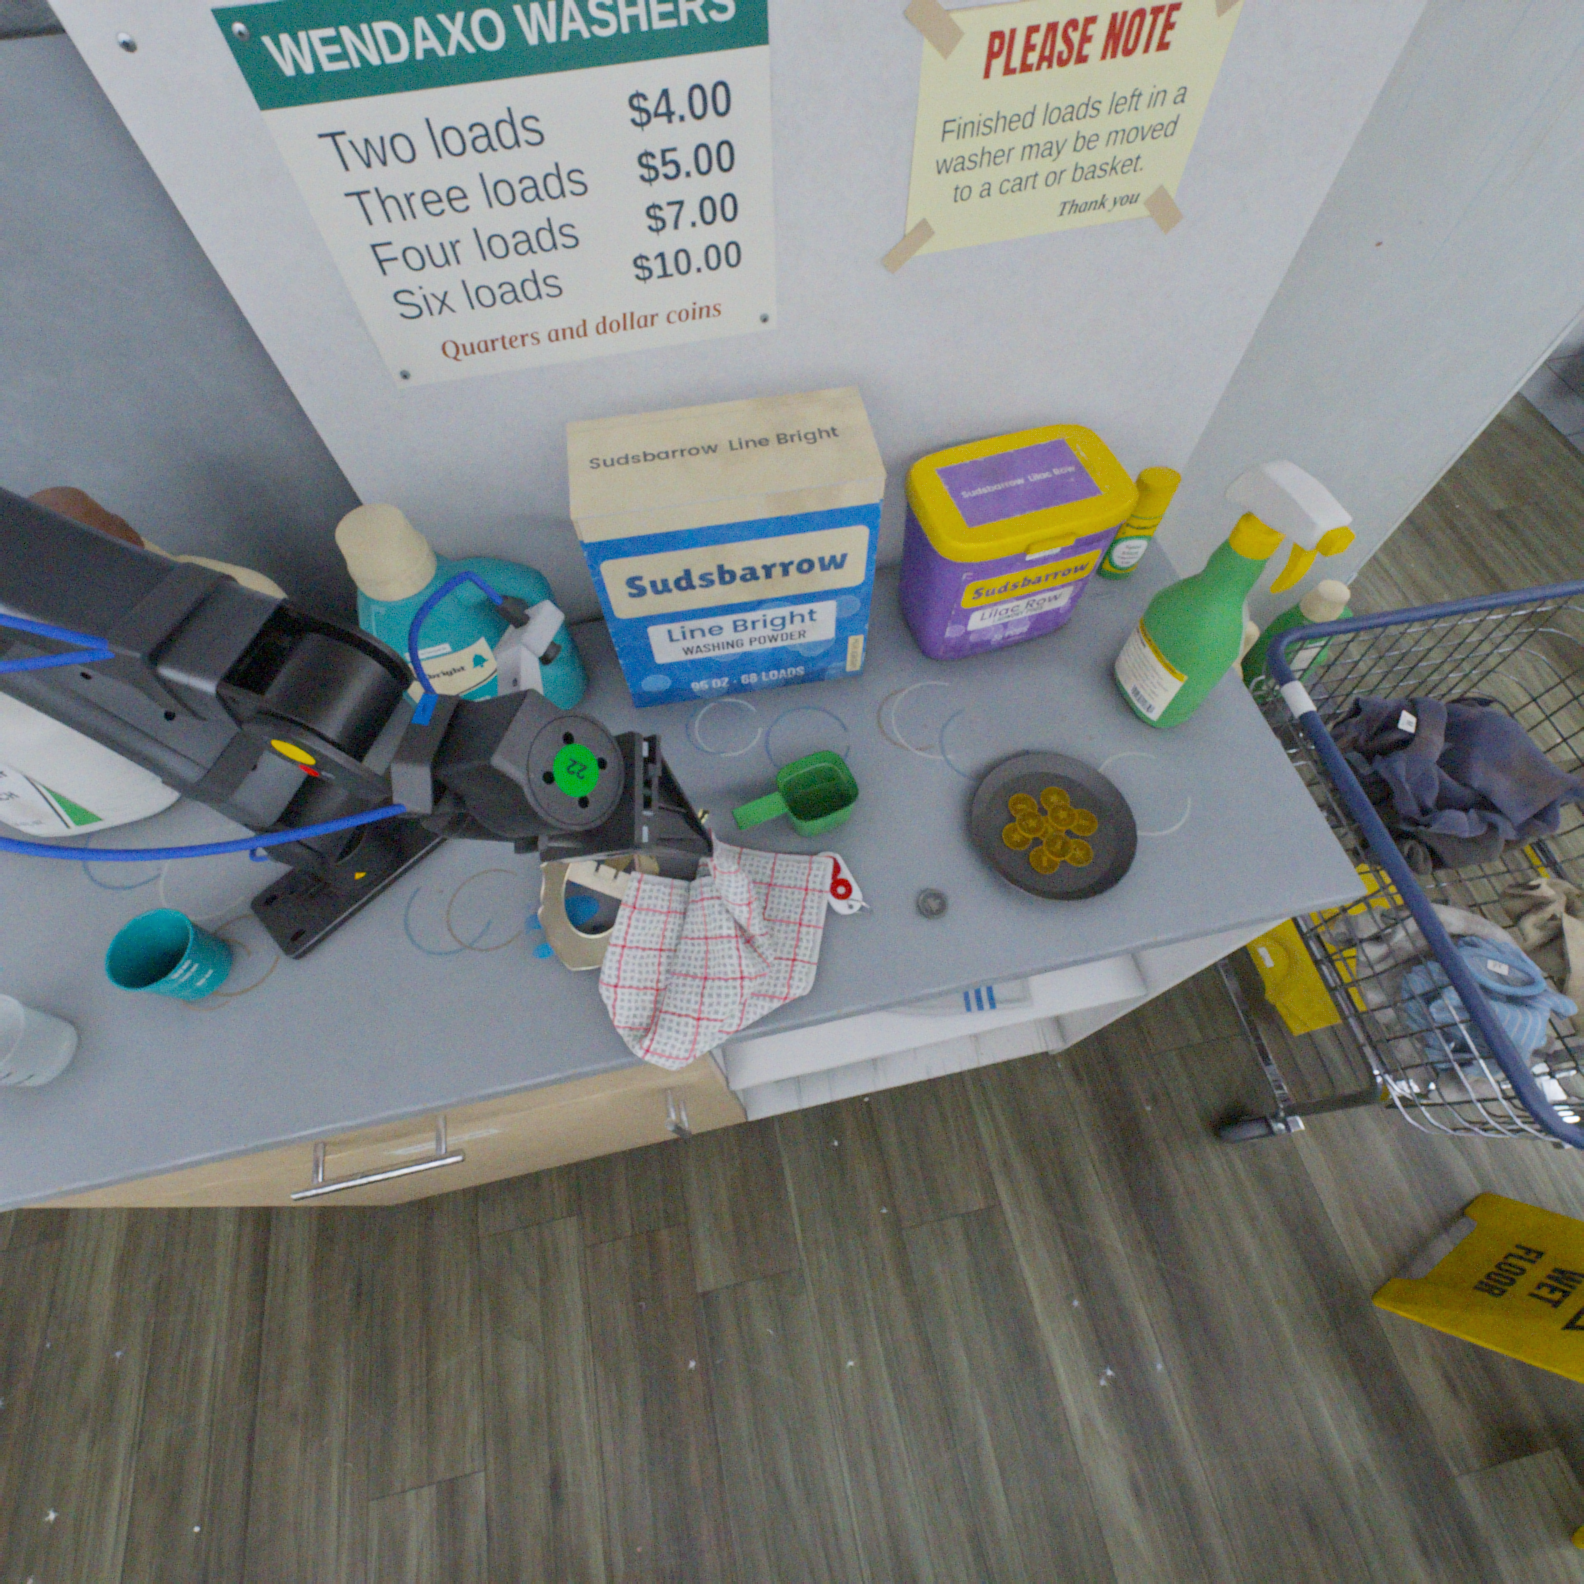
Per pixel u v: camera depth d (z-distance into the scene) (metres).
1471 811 1.119
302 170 0.483
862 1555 1.169
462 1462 1.231
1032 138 0.556
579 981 0.674
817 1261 1.344
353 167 0.487
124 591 0.373
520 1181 1.413
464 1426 1.252
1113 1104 1.447
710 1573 1.164
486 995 0.670
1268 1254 1.332
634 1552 1.177
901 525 0.861
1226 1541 1.166
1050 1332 1.289
